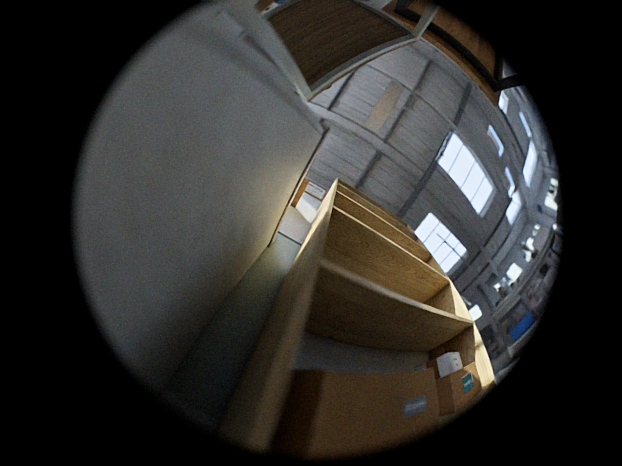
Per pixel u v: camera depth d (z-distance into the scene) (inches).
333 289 11.94
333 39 9.64
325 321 14.50
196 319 7.68
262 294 19.36
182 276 4.99
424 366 9.82
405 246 37.81
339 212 24.10
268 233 22.15
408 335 14.53
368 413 2.80
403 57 67.95
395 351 17.50
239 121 4.30
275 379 3.25
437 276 25.81
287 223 39.02
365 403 3.54
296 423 2.33
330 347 15.68
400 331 14.07
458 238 129.15
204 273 7.33
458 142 98.47
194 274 6.14
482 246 111.24
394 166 118.20
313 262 10.79
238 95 3.32
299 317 6.52
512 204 93.26
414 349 17.28
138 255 2.16
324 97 103.93
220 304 13.25
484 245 120.33
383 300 11.73
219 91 2.57
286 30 9.15
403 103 92.32
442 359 8.52
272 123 6.47
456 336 14.74
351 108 104.67
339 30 8.62
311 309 13.78
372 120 80.01
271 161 9.38
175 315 4.67
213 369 7.12
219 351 9.39
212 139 3.66
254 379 4.28
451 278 152.59
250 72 2.90
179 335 5.12
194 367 5.96
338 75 11.99
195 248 5.57
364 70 85.34
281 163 11.37
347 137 116.21
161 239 3.17
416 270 26.03
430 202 122.34
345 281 11.34
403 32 6.50
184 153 2.88
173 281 4.30
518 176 64.65
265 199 12.69
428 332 14.03
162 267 3.45
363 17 6.39
